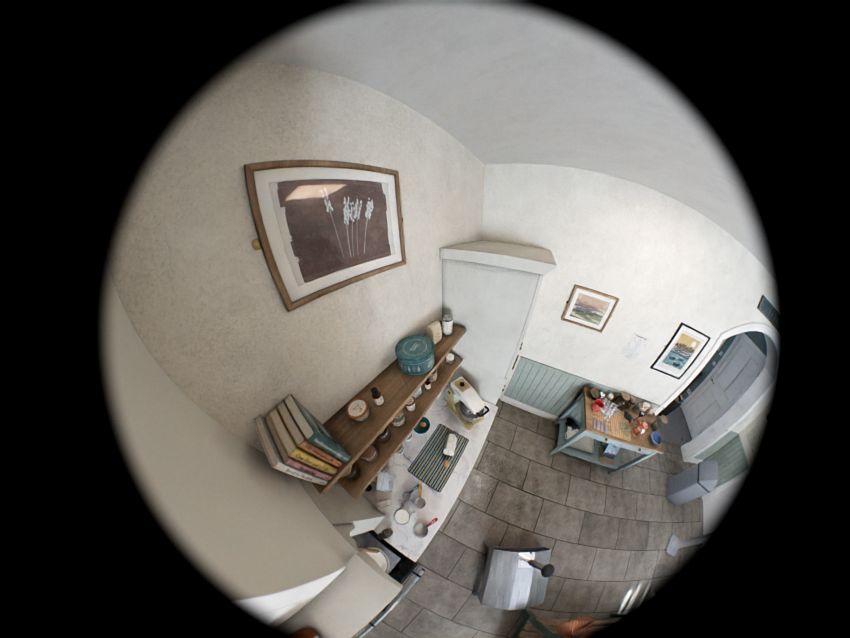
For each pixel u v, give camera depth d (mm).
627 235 754
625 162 390
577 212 900
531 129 458
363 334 648
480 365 1278
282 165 208
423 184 634
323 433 410
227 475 137
